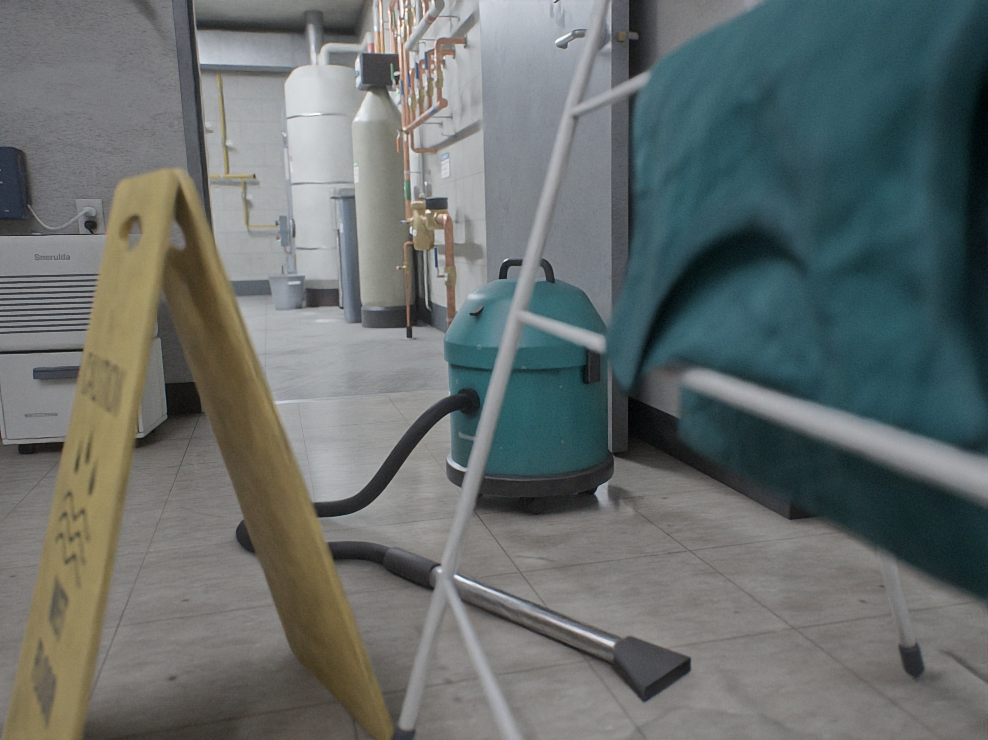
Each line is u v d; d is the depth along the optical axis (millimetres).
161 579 1415
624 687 1045
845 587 1317
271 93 8040
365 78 4885
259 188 8139
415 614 1258
